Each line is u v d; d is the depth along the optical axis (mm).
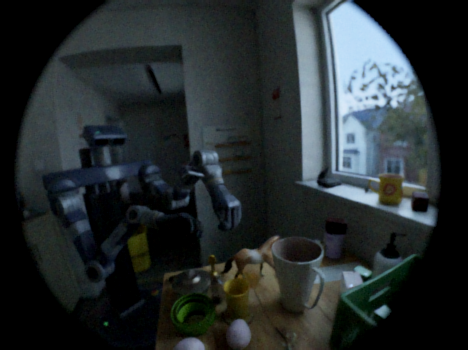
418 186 622
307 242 543
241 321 432
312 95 1050
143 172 969
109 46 1237
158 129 4324
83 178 766
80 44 1180
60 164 1274
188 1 1270
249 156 1548
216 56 1420
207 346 412
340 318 337
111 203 992
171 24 1311
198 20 1348
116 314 1021
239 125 1524
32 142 1196
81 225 683
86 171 776
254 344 410
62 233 1336
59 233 1281
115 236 663
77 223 669
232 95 1491
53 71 1160
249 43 1460
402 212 534
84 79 2416
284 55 1127
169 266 1927
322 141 1104
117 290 1006
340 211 835
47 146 1232
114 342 811
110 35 1224
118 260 1019
